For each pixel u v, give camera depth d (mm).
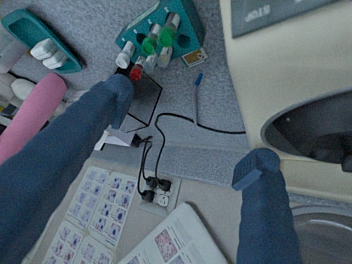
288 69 83
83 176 661
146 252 382
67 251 513
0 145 242
